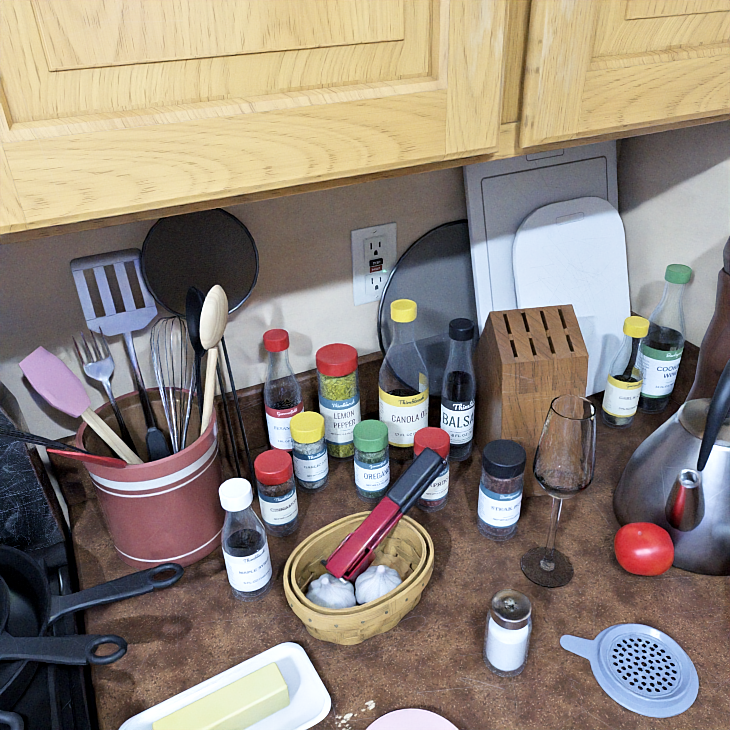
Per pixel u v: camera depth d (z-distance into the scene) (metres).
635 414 1.026
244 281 0.832
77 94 0.410
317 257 0.900
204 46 0.422
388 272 0.957
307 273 0.905
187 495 0.747
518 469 0.756
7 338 0.772
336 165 0.498
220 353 0.904
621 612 0.723
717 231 0.926
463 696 0.648
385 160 0.514
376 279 0.951
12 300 0.755
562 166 0.978
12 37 0.382
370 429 0.841
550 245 0.986
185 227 0.796
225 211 0.792
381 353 1.009
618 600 0.737
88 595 0.663
